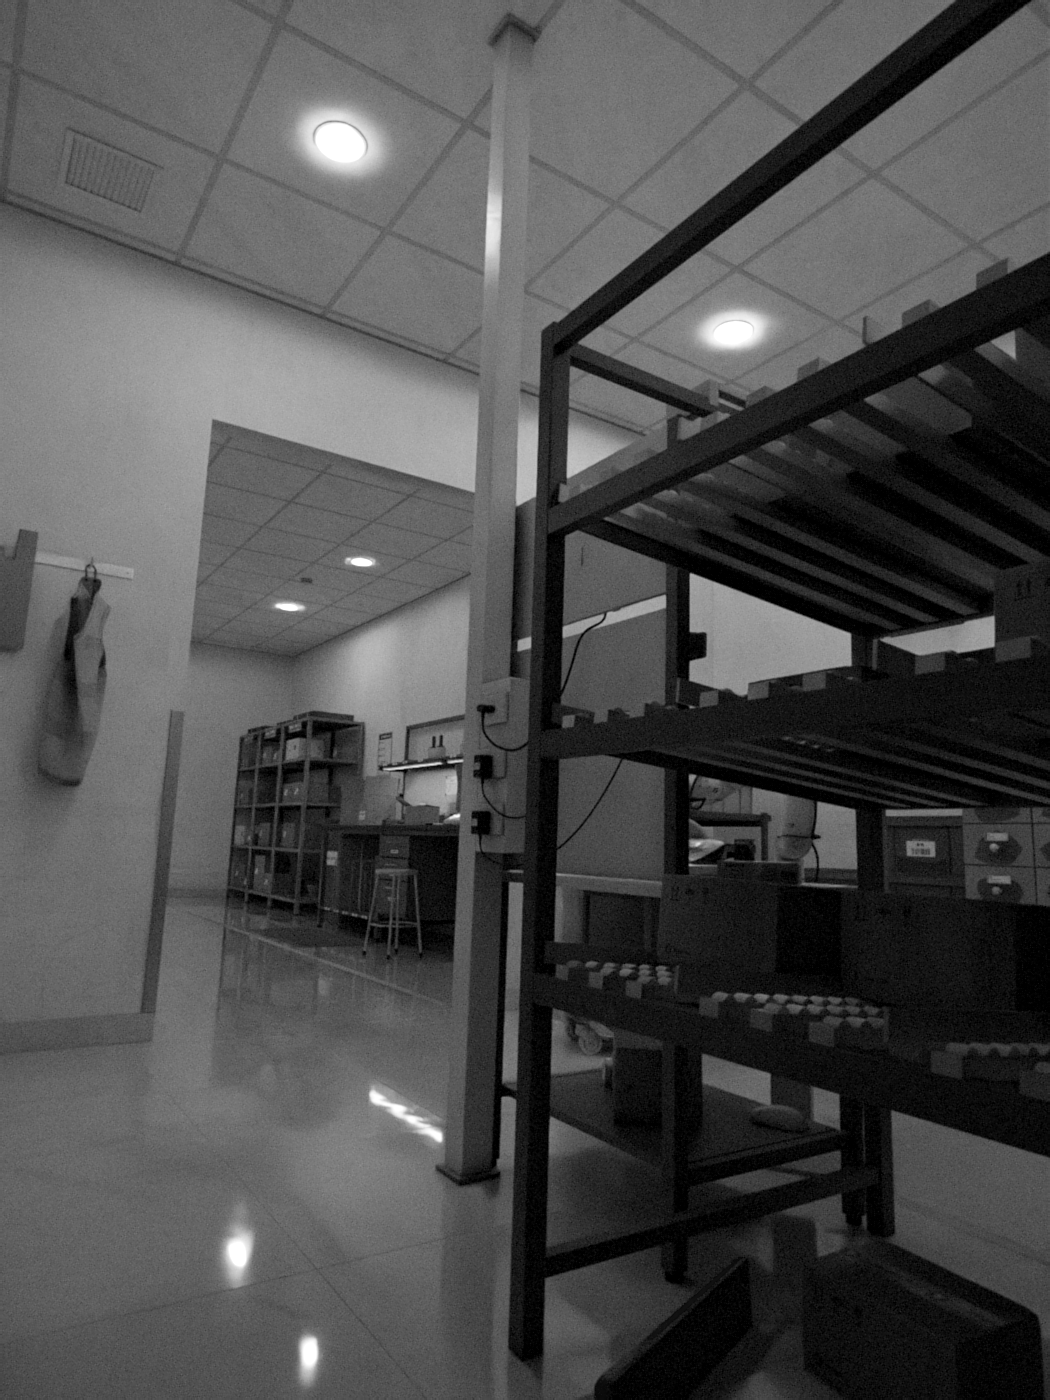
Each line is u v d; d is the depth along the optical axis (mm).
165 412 3460
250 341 3687
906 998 1176
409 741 8133
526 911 1409
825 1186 1679
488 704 2081
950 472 1228
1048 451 1210
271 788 10879
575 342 1531
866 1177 1745
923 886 3434
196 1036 3263
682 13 2406
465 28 2473
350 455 3879
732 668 4838
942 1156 2235
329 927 7363
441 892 6222
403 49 2546
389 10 2427
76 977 3066
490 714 2067
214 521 6457
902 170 2929
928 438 1153
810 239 3274
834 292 3577
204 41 2542
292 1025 3510
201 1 2420
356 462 3928
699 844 2114
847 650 4223
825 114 1073
